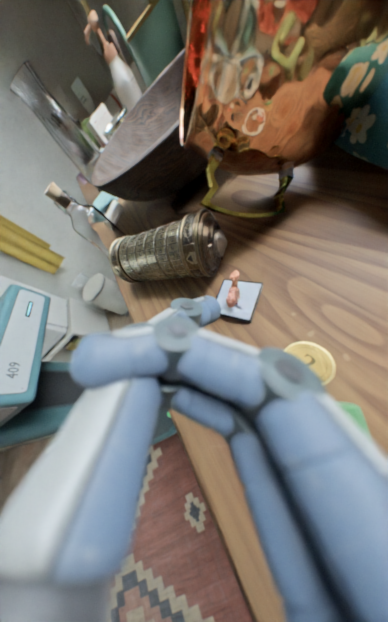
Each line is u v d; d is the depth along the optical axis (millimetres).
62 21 611
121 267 149
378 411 67
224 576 565
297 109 69
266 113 70
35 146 772
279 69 60
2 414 254
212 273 124
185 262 111
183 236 104
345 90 68
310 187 121
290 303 99
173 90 229
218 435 94
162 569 658
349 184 107
